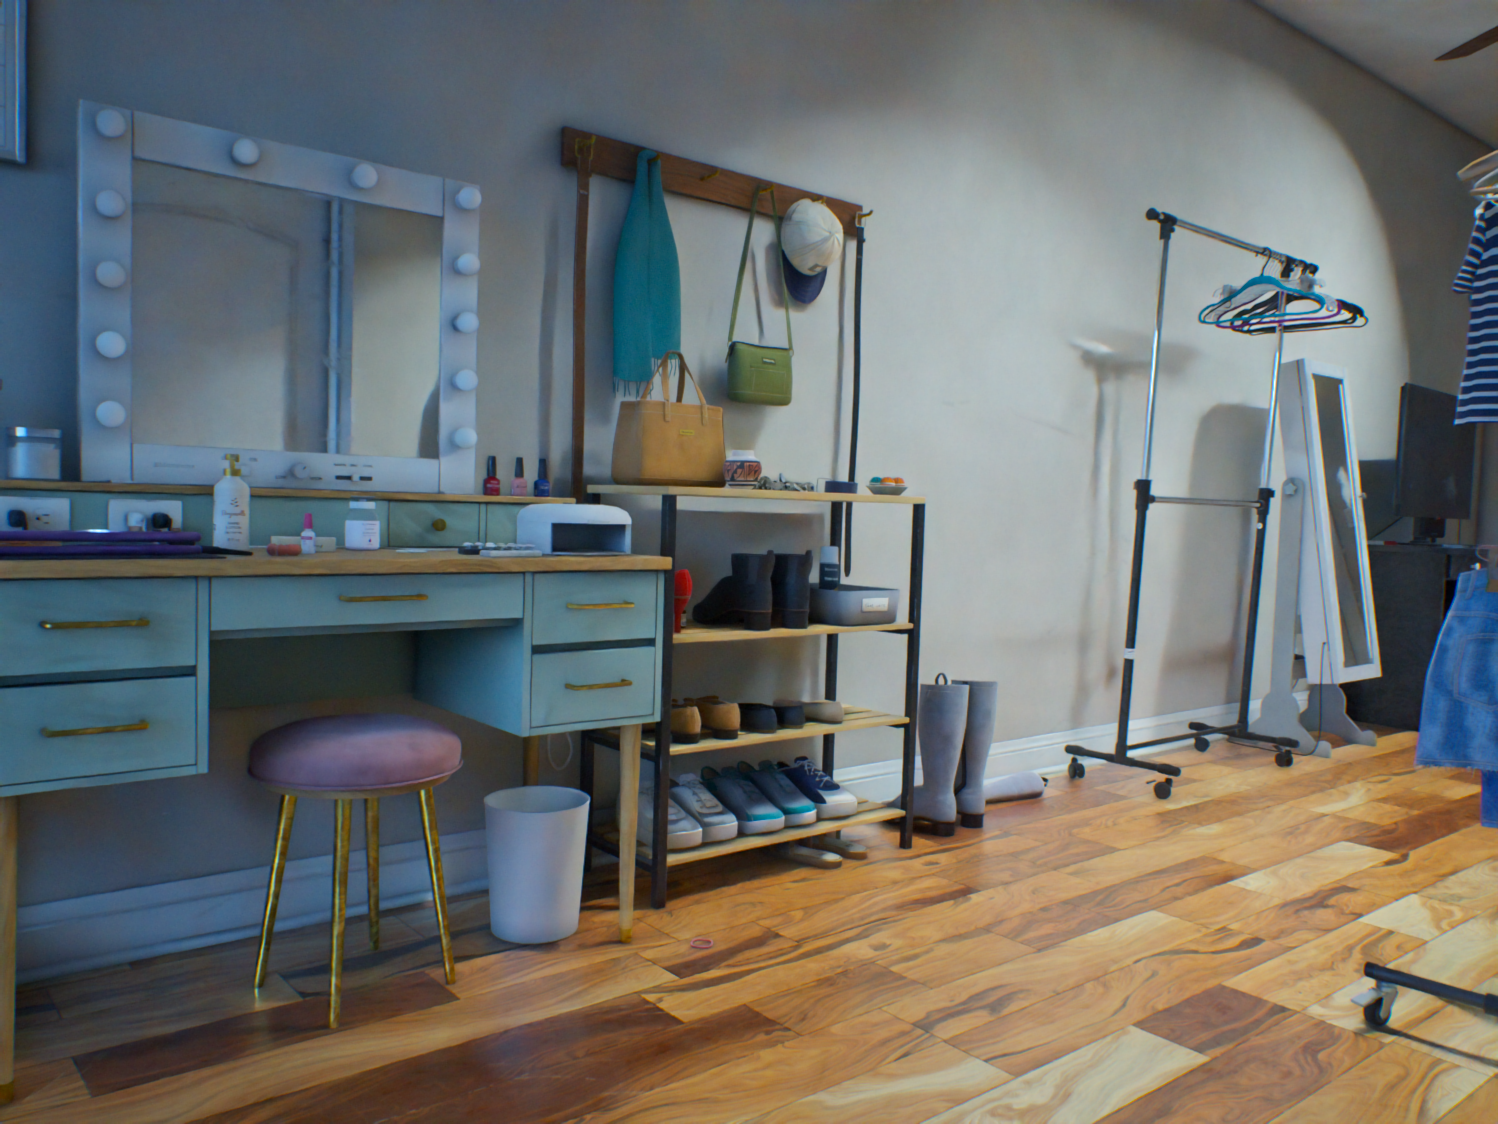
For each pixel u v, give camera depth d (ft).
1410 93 17.594
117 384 6.514
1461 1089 5.909
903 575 11.222
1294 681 16.573
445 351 7.740
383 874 8.003
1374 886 9.183
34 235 6.501
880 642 11.077
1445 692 7.265
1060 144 12.349
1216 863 9.664
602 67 8.745
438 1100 5.485
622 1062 5.913
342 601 6.091
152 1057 5.811
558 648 7.017
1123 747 12.186
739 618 9.088
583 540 7.748
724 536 9.783
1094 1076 5.924
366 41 7.608
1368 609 14.844
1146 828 10.684
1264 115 15.020
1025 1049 6.198
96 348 6.437
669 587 8.034
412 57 7.811
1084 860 9.631
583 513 7.120
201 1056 5.837
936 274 11.246
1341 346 16.837
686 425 8.644
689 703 8.799
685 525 9.516
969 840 10.111
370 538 6.982
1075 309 12.704
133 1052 5.856
